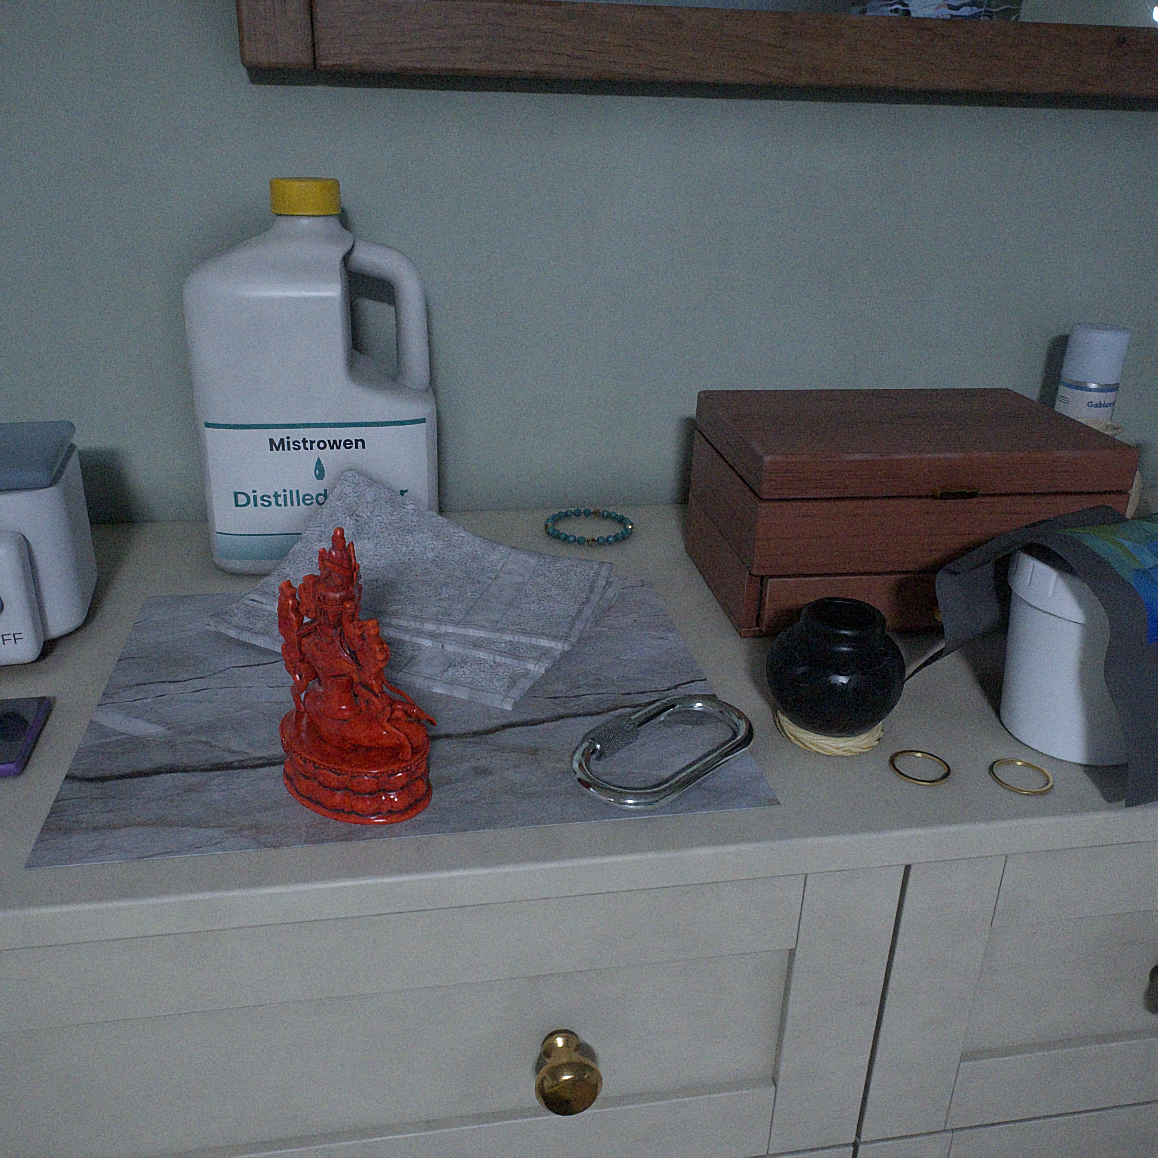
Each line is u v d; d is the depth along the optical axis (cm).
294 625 51.7
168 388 84.7
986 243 91.4
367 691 49.7
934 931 57.0
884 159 87.1
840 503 66.8
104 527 86.9
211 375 72.4
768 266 89.0
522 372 89.0
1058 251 92.8
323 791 51.8
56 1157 53.9
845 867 52.5
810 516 66.9
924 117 86.4
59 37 74.2
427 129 80.5
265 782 54.6
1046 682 57.2
